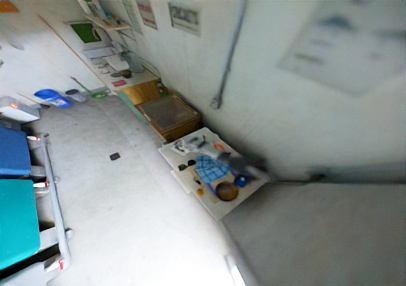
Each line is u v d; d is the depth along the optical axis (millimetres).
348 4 255
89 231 1232
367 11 245
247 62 512
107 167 1632
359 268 241
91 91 2531
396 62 259
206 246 1186
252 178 454
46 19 1542
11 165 1225
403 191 327
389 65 267
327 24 292
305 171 633
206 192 751
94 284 1027
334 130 438
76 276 1051
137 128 2043
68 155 1722
